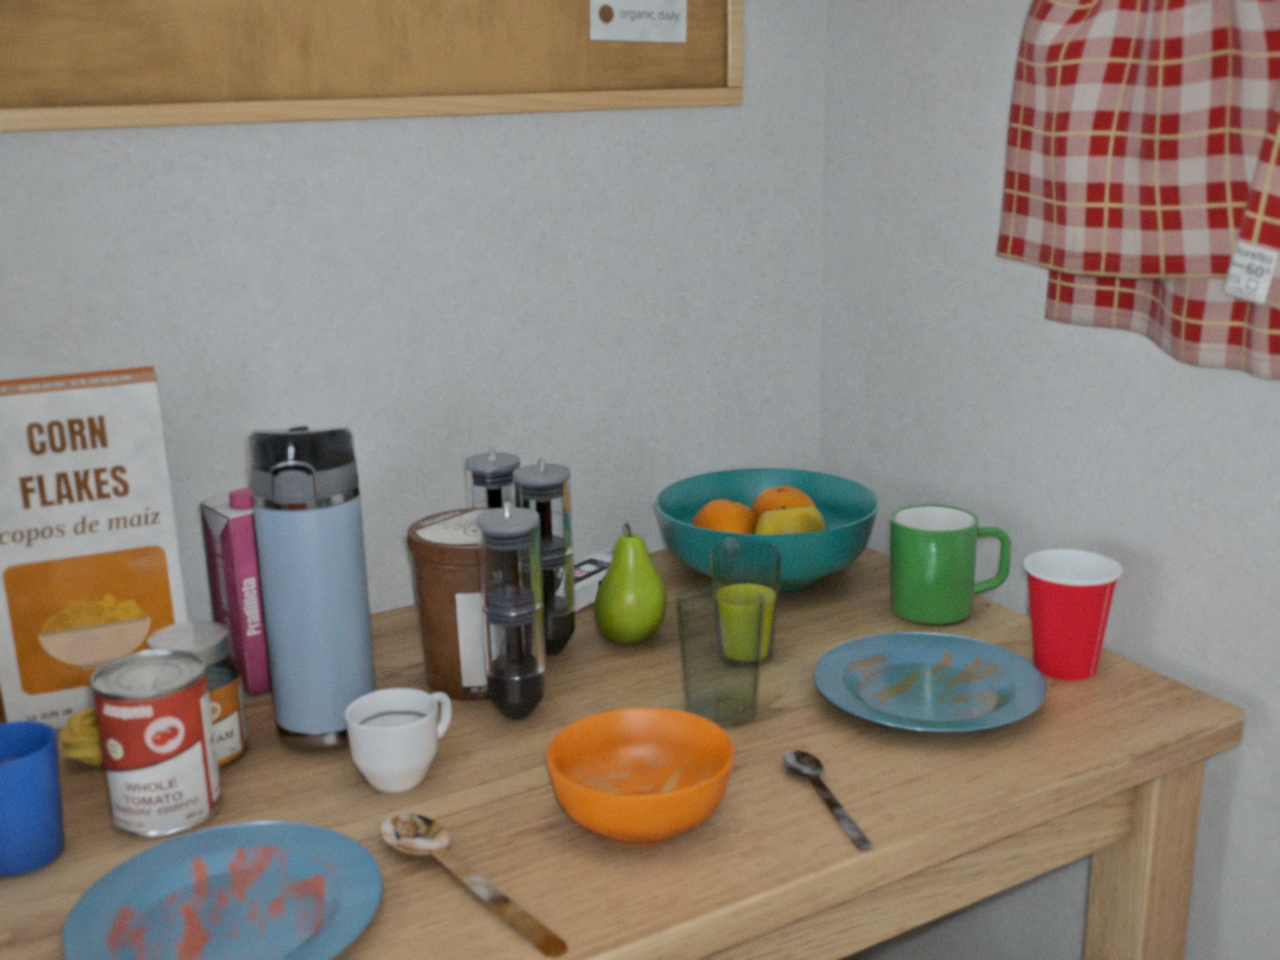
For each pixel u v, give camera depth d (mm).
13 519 1057
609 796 882
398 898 873
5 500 1051
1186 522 1172
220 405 1237
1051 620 1145
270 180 1213
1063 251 1136
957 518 1313
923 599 1271
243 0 1154
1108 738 1059
